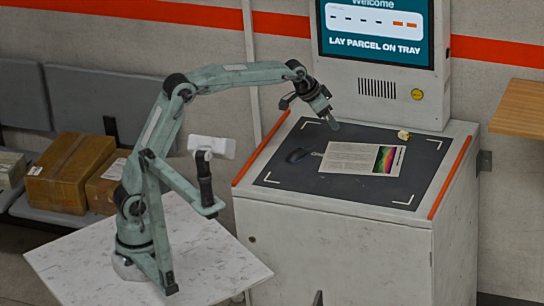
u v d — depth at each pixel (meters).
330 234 3.450
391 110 3.690
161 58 3.972
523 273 4.024
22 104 4.236
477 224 3.947
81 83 4.088
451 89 3.696
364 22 3.529
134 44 3.973
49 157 4.036
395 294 3.506
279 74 3.195
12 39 4.129
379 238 3.402
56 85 4.130
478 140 3.745
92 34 4.004
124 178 3.163
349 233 3.426
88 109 4.148
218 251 3.352
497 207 3.900
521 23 3.489
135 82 4.010
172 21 3.869
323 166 3.539
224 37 3.844
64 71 4.081
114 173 3.977
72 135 4.150
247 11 3.739
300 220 3.455
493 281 4.084
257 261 3.311
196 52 3.913
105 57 4.044
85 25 3.990
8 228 4.675
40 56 4.134
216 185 4.222
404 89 3.632
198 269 3.286
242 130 4.043
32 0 3.998
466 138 3.630
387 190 3.433
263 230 3.522
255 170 3.536
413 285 3.464
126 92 4.048
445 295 3.643
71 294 3.203
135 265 3.232
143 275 3.228
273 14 3.735
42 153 4.316
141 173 2.891
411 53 3.541
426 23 3.467
